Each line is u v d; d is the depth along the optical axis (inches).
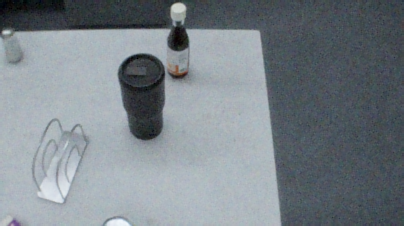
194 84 42.60
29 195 36.36
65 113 40.49
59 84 42.06
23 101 40.96
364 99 79.08
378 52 84.81
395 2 92.35
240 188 37.56
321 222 67.38
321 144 74.18
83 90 41.81
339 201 69.19
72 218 35.59
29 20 85.60
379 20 89.22
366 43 85.80
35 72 42.67
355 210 68.48
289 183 70.49
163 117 40.69
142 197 36.82
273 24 87.01
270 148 39.54
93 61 43.54
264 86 42.80
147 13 81.98
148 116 36.43
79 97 41.41
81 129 37.52
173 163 38.47
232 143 39.65
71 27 84.88
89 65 43.29
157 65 35.04
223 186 37.60
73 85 42.06
